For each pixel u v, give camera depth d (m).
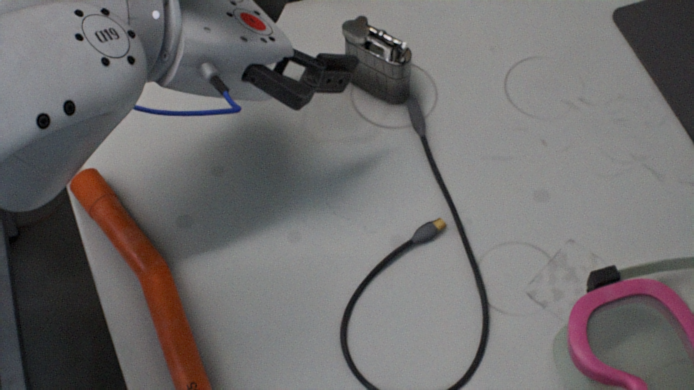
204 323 0.878
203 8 0.796
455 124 0.977
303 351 0.865
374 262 0.906
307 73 0.830
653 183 0.945
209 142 0.968
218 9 0.807
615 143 0.966
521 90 0.996
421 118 0.967
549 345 0.867
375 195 0.939
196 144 0.967
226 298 0.889
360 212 0.930
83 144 0.655
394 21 1.039
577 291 0.891
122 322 0.878
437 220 0.915
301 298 0.889
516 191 0.941
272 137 0.970
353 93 0.995
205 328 0.875
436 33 1.031
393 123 0.978
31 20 0.608
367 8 1.047
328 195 0.939
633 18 1.036
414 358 0.862
